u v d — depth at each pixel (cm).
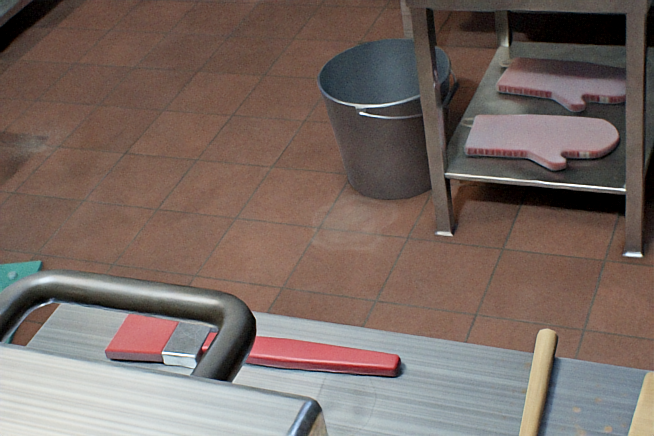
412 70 249.7
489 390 71.2
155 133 282.1
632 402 68.6
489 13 305.7
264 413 50.4
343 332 77.7
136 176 267.3
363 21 313.7
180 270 235.1
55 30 340.5
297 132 271.9
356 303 217.9
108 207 258.5
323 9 323.7
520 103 238.3
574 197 234.2
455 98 273.1
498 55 256.1
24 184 272.2
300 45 308.0
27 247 250.6
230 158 267.2
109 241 247.6
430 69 207.5
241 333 56.9
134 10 343.3
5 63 327.5
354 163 240.7
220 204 252.4
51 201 264.3
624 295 208.0
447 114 238.7
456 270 221.2
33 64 324.2
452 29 301.7
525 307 209.6
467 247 226.4
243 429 49.8
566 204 232.7
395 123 229.0
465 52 290.5
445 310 212.3
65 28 340.6
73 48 328.6
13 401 53.6
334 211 243.4
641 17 186.0
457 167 222.9
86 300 62.1
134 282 61.3
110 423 51.4
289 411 50.3
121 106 296.0
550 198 235.2
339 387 73.5
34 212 261.6
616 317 203.7
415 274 222.2
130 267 238.7
